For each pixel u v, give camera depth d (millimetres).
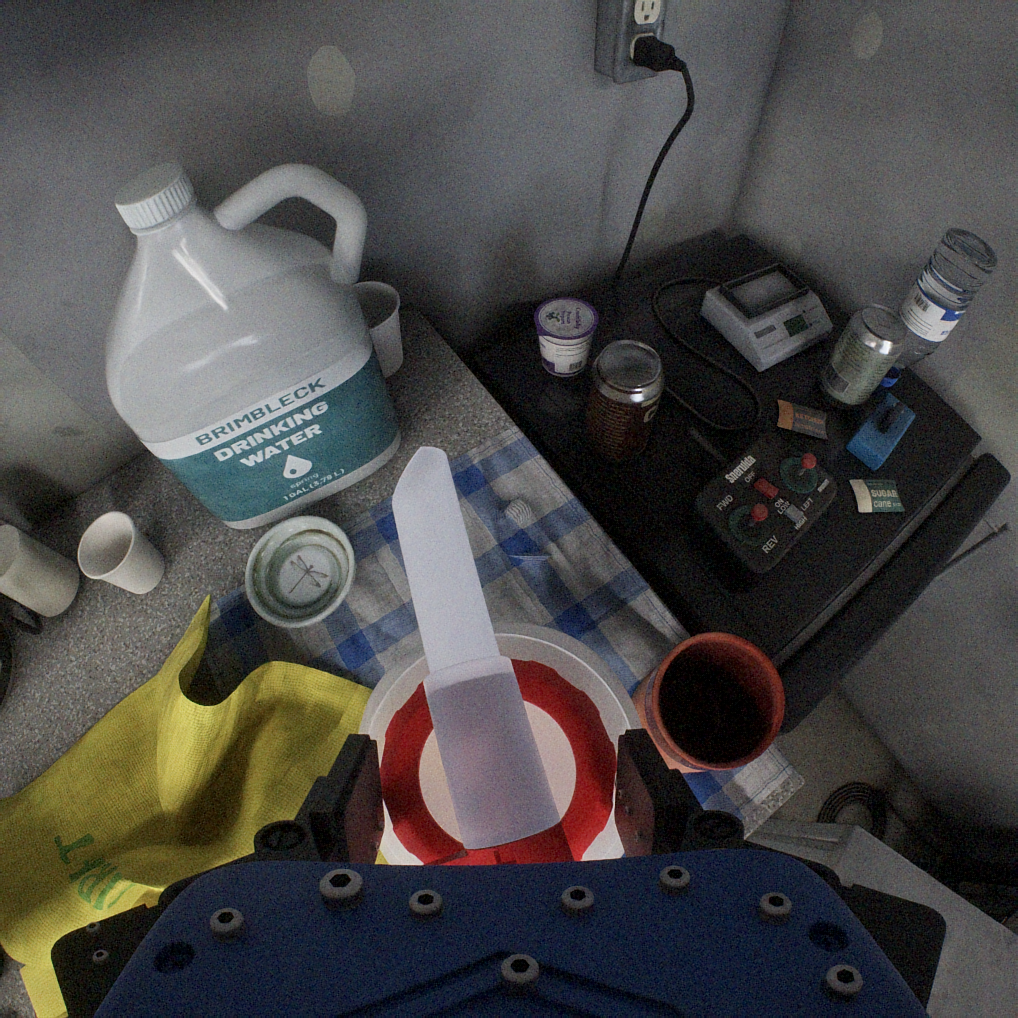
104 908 240
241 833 290
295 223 445
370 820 126
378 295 520
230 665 412
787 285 645
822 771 1154
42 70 232
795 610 492
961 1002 278
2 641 397
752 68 584
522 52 430
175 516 478
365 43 353
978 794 924
